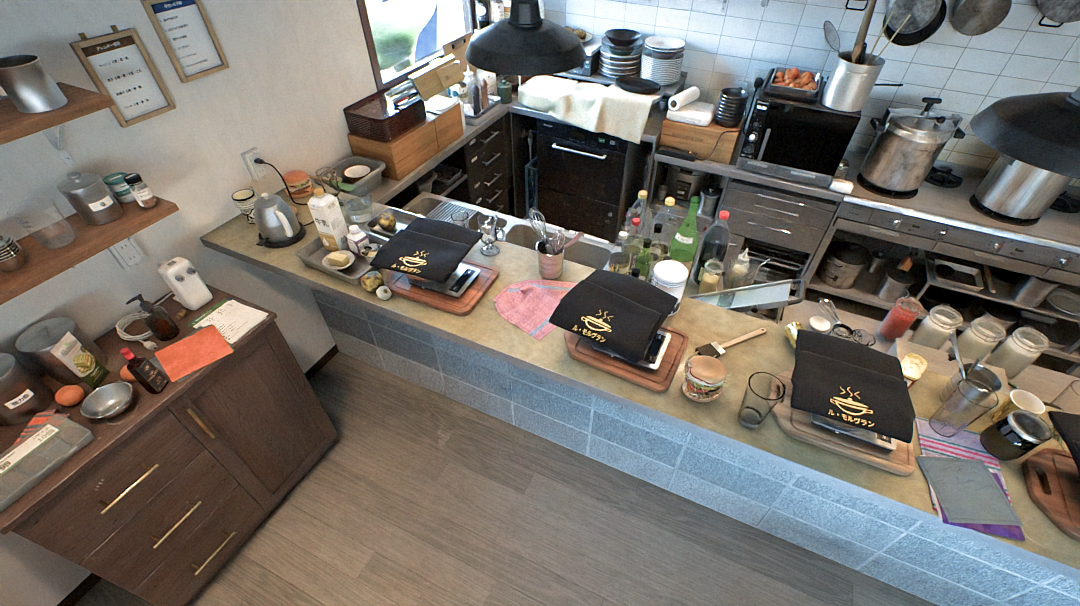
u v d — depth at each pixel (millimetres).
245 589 1907
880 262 3027
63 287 1523
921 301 2881
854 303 3155
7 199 1346
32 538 1280
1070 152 816
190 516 1706
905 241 2598
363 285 1628
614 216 3251
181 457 1602
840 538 1907
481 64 1157
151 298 1770
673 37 2927
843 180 2585
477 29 2971
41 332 1420
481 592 1917
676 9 2860
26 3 1264
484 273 1712
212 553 1848
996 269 2764
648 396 1376
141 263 1677
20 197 1369
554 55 1138
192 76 1649
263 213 1745
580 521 2122
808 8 2599
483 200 3194
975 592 1773
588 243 2220
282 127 2030
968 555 1664
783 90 2462
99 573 1473
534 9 1152
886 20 2450
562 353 1483
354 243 1742
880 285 2907
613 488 2231
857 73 2211
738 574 1982
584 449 2310
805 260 3016
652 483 2247
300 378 1981
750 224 2904
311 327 2531
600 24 3088
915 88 2624
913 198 2553
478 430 2432
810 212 2708
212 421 1676
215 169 1834
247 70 1828
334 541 2042
